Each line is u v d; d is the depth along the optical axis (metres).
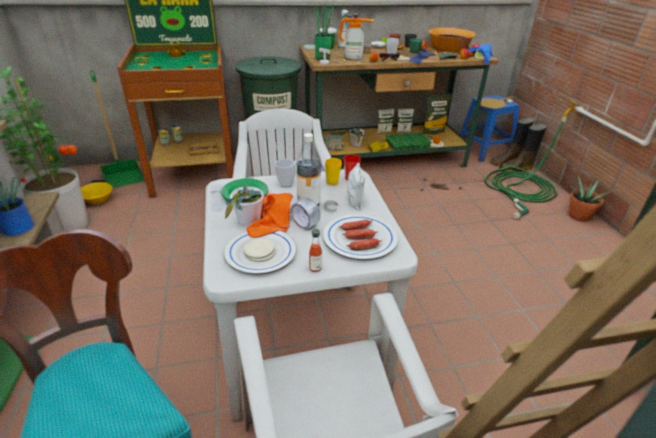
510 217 3.030
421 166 3.625
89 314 2.188
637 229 0.643
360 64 2.921
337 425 1.319
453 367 1.993
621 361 2.052
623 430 0.719
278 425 1.307
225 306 1.396
